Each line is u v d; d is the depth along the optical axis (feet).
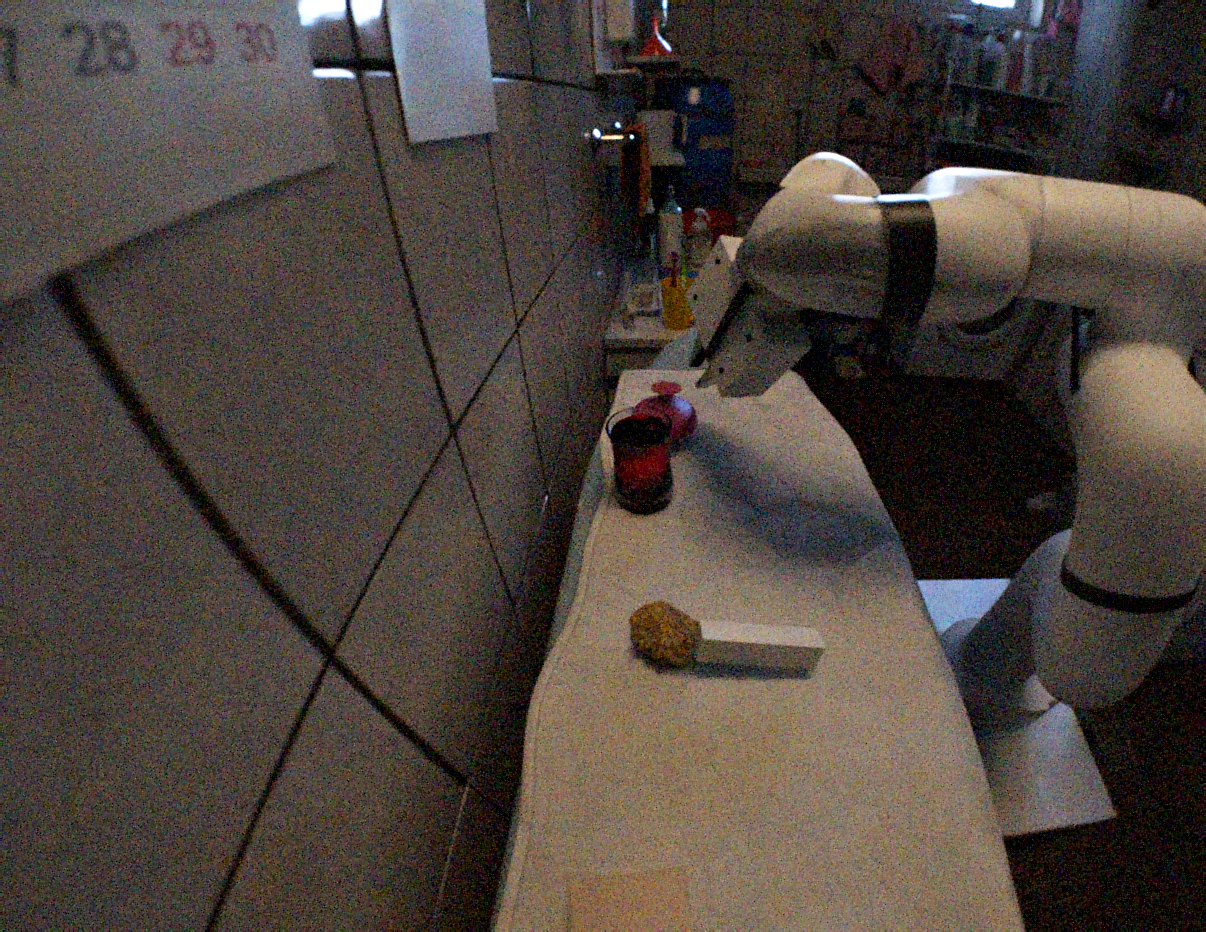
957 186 0.760
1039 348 6.571
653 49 3.978
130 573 0.315
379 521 0.715
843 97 6.259
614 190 3.476
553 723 1.105
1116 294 0.707
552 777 1.003
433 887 0.804
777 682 1.165
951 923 0.688
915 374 7.508
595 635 1.299
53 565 0.251
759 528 1.583
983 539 4.926
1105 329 0.787
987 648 1.377
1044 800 1.281
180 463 0.371
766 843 0.871
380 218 0.662
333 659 0.593
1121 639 0.736
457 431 1.000
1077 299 0.771
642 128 2.780
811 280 0.908
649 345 3.132
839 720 1.070
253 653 0.449
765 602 1.359
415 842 0.757
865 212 0.787
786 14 5.633
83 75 0.224
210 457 0.403
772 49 5.979
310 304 0.535
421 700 0.829
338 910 0.518
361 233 0.621
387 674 0.720
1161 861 2.230
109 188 0.268
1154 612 0.669
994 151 6.352
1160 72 4.894
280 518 0.503
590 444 2.772
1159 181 5.646
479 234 1.049
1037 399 6.660
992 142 6.270
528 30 1.232
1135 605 0.683
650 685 1.182
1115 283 0.693
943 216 0.725
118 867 0.255
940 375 7.456
